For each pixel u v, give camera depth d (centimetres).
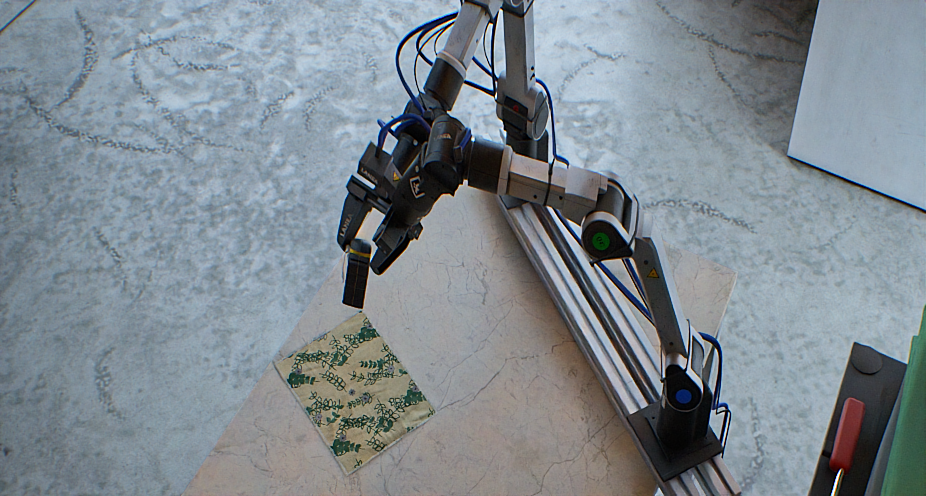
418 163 157.3
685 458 182.8
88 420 283.6
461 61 180.4
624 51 378.2
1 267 311.6
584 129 354.7
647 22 387.9
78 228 321.3
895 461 144.8
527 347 201.3
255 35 374.9
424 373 196.9
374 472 184.8
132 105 352.4
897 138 328.6
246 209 328.4
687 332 172.7
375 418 190.8
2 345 296.1
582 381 197.4
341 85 362.0
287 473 184.0
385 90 361.5
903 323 313.5
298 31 377.1
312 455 186.2
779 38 385.8
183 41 371.5
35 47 366.6
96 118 348.2
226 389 290.9
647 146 351.3
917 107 320.1
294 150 343.6
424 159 154.3
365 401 192.8
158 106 352.6
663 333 168.2
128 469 275.7
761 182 344.1
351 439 188.2
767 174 346.2
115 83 358.0
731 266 323.3
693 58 377.5
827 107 333.4
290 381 194.6
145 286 309.8
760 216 335.5
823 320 312.9
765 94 368.3
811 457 286.2
